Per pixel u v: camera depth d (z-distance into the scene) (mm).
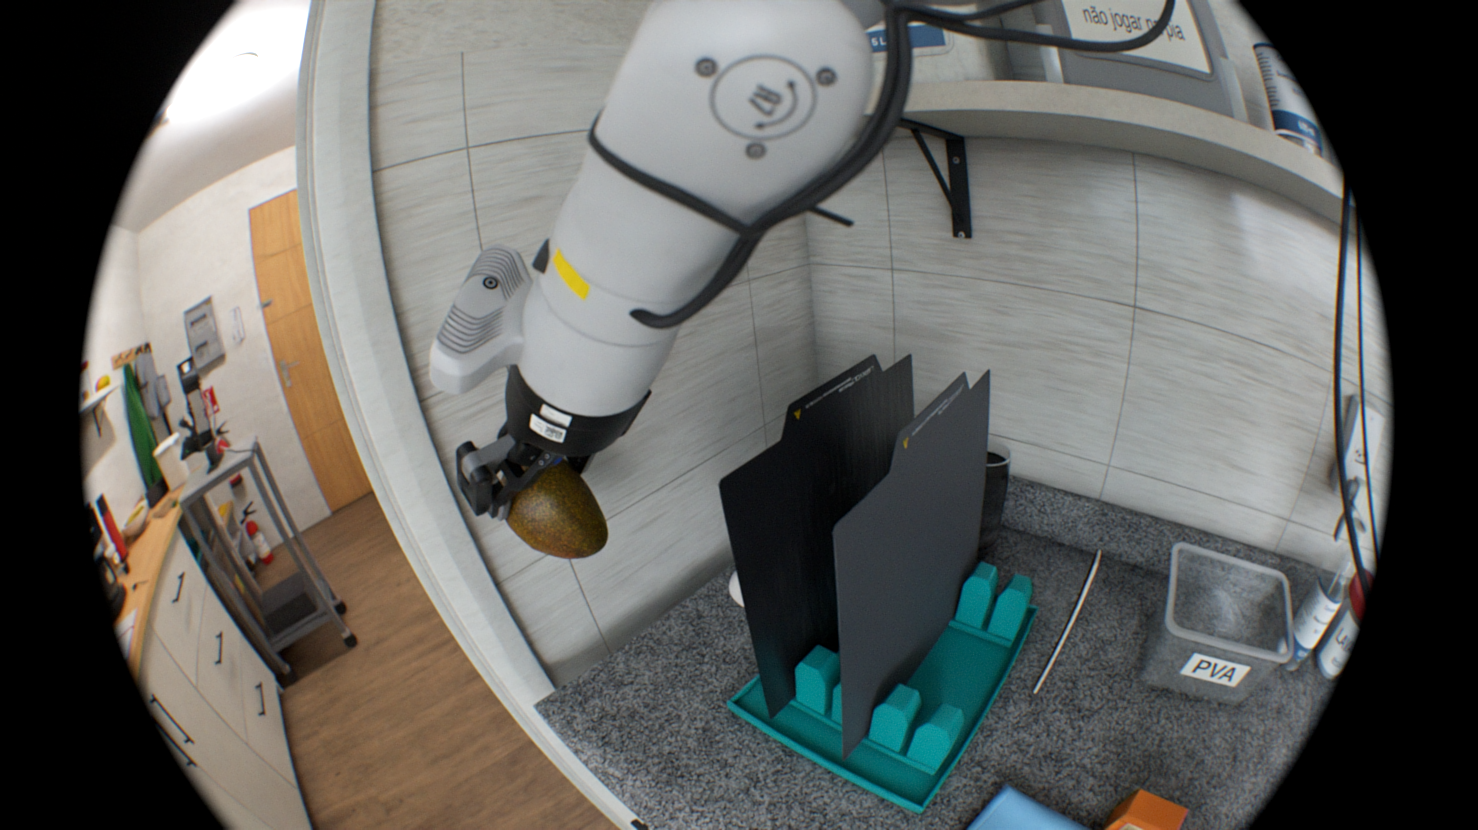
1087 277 439
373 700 1244
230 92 644
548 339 202
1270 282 254
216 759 354
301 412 2214
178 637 506
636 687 462
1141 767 240
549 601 499
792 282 680
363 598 1763
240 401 1834
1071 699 349
